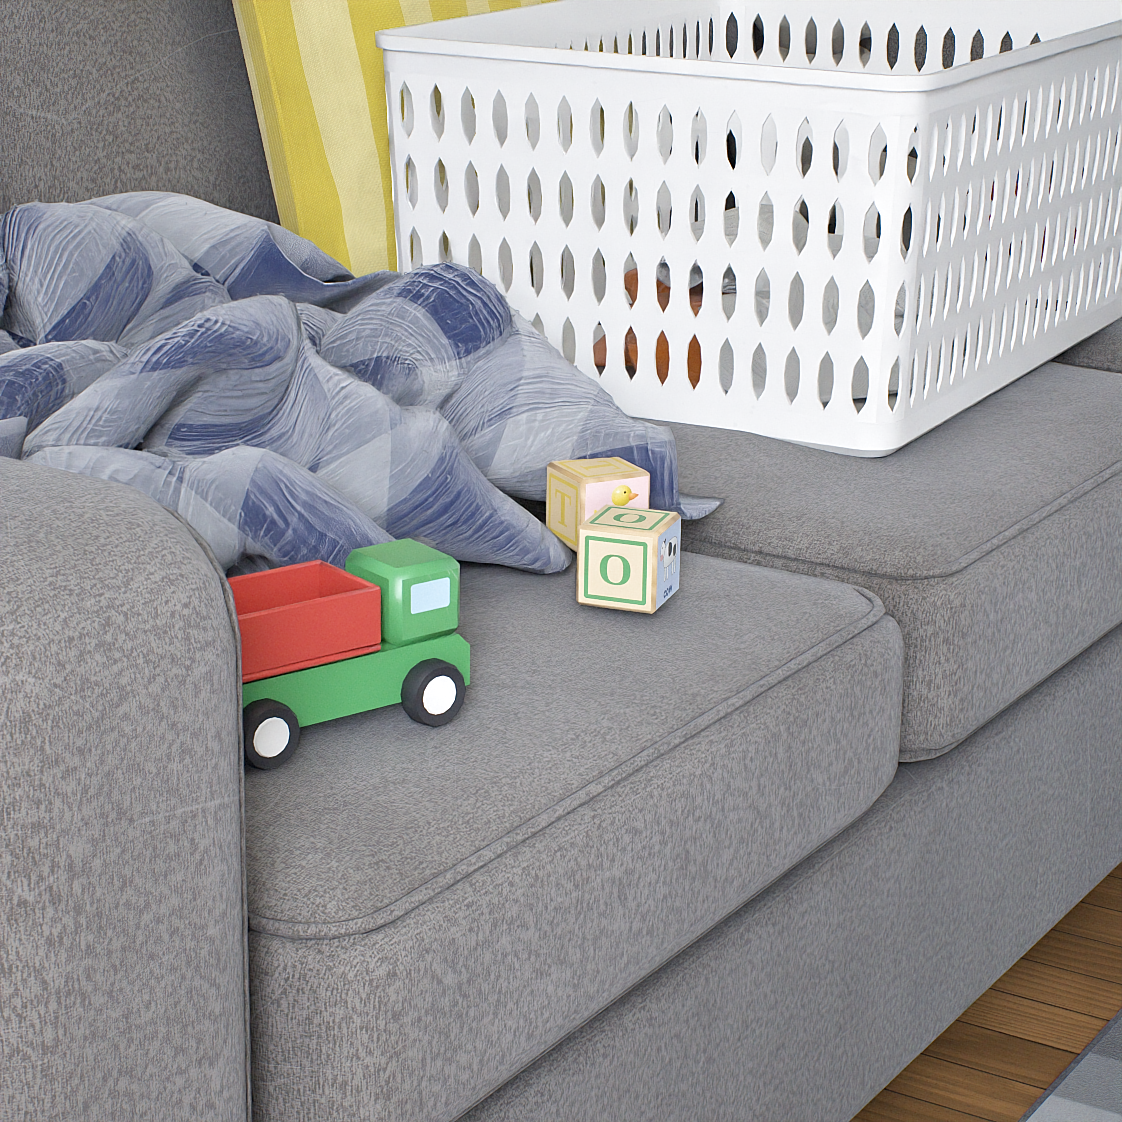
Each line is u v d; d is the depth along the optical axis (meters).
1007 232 1.617
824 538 1.408
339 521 1.175
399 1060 0.980
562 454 1.358
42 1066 0.822
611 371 1.582
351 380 1.279
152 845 0.844
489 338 1.446
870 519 1.422
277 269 1.483
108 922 0.831
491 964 1.021
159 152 1.714
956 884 1.521
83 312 1.403
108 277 1.415
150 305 1.427
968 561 1.398
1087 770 1.686
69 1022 0.825
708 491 1.472
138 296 1.432
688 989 1.244
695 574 1.333
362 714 1.126
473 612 1.267
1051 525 1.483
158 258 1.438
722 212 1.514
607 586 1.253
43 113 1.648
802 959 1.351
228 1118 0.907
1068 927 1.945
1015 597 1.437
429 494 1.261
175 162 1.727
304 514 1.164
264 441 1.321
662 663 1.207
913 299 1.496
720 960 1.270
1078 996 1.839
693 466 1.504
